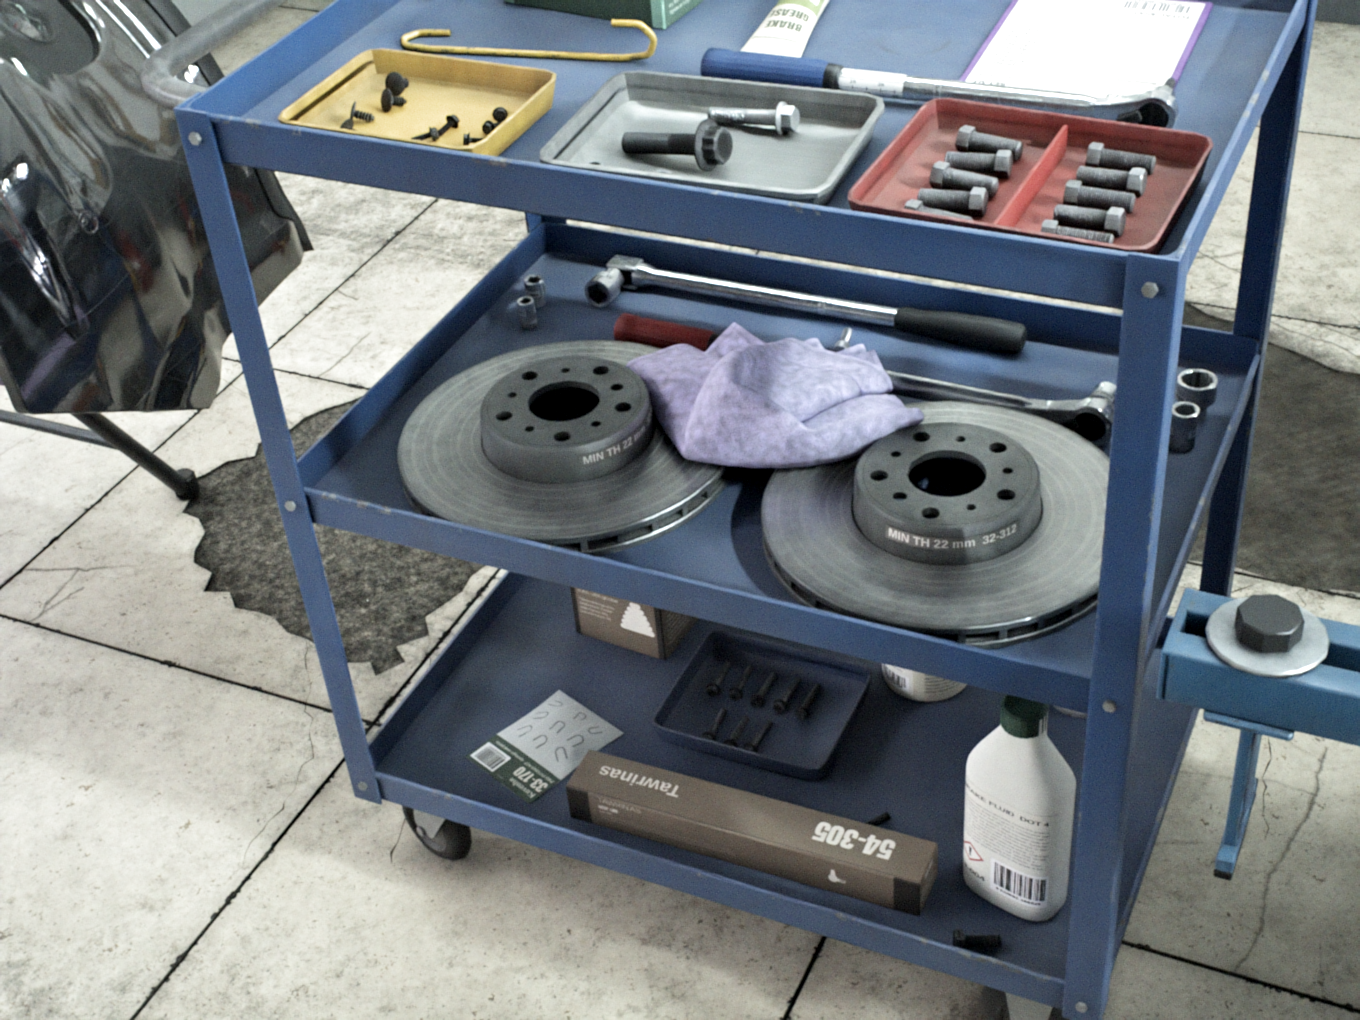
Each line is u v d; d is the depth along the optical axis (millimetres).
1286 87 1527
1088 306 2723
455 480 1613
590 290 1875
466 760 1871
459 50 1530
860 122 1358
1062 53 1441
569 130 1343
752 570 1524
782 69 1409
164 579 2360
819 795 1798
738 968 1804
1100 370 1722
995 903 1669
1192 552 2264
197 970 1851
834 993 1773
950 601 1438
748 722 1880
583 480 1600
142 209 1853
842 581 1466
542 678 1961
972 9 1532
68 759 2108
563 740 1868
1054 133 1307
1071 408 1615
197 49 1502
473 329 1855
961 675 1394
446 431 1674
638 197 1256
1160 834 1902
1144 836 1727
